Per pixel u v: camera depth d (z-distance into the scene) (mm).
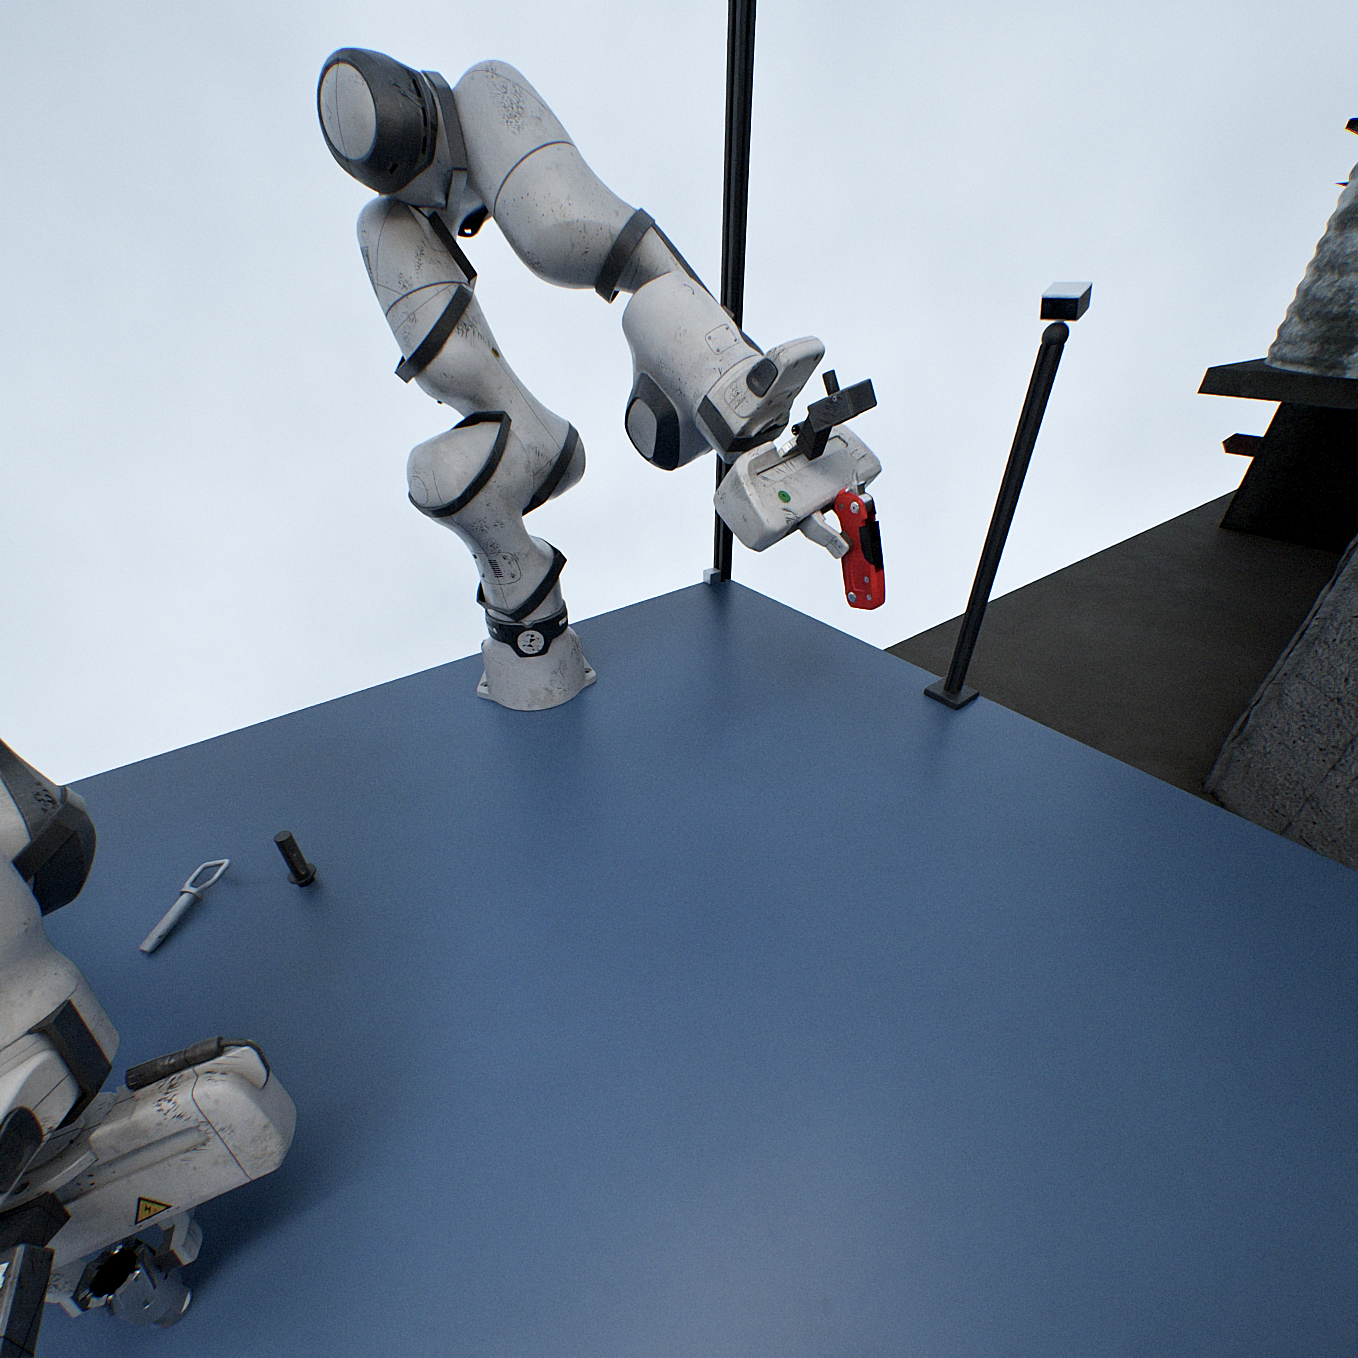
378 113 574
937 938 611
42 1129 289
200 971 581
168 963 588
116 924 624
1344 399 2128
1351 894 656
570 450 816
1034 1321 386
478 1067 510
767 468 557
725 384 562
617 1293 396
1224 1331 382
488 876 675
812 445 558
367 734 887
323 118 594
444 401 778
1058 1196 438
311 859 694
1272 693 1833
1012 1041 528
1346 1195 439
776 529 533
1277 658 2806
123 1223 340
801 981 573
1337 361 2129
